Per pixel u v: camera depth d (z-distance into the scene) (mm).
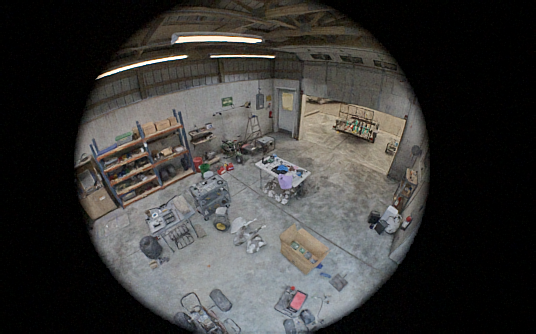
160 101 3914
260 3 2664
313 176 4625
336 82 4496
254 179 4641
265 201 3894
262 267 2528
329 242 2820
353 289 1952
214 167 5253
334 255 2571
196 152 5366
